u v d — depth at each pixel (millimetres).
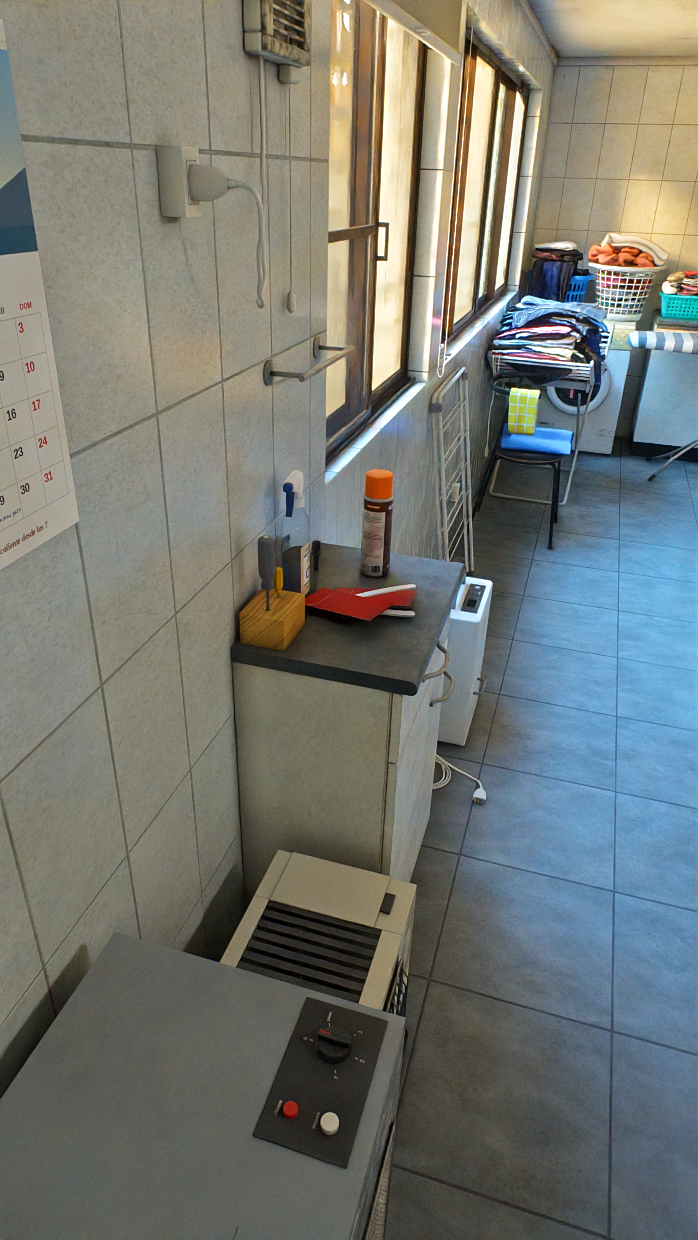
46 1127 846
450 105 2372
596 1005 1804
